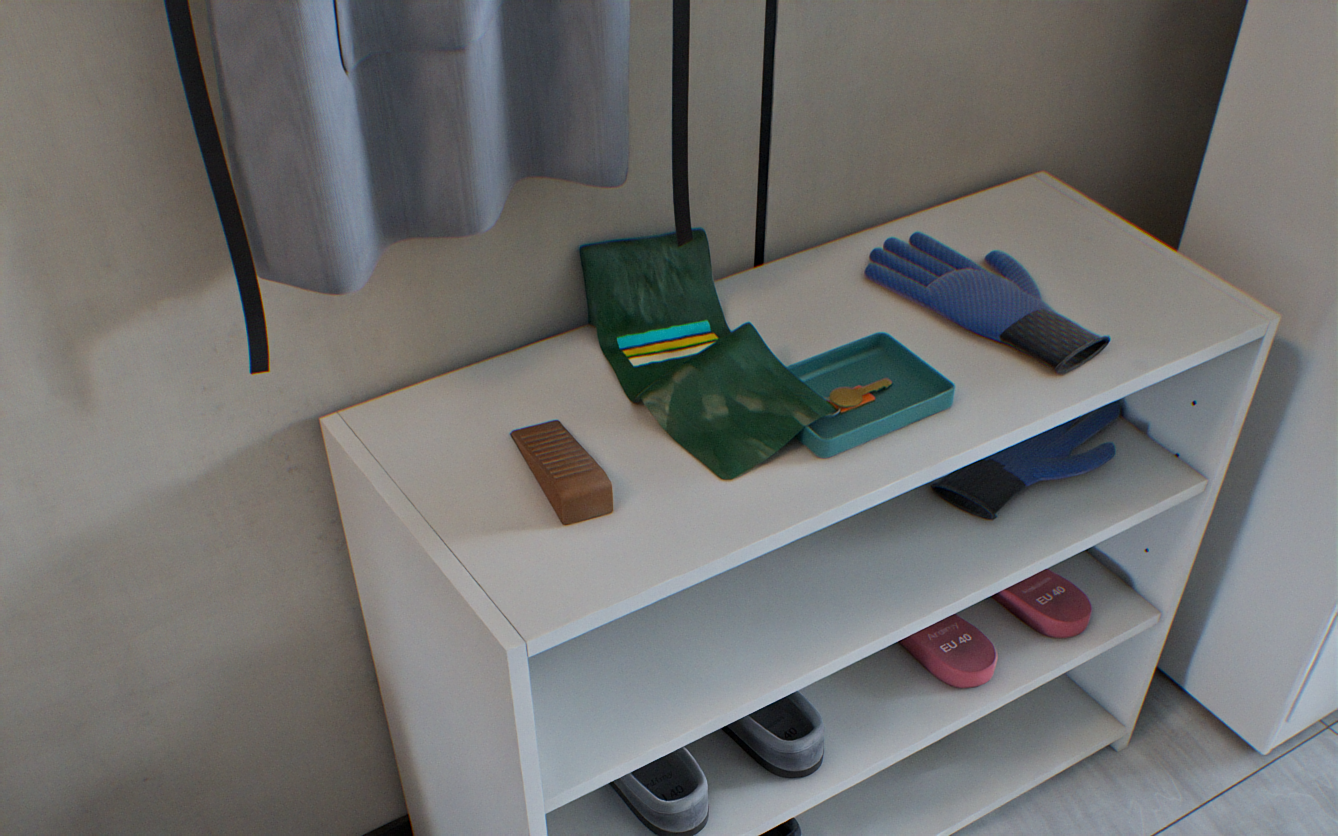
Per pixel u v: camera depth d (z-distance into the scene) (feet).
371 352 3.789
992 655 4.826
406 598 3.782
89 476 3.548
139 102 3.037
